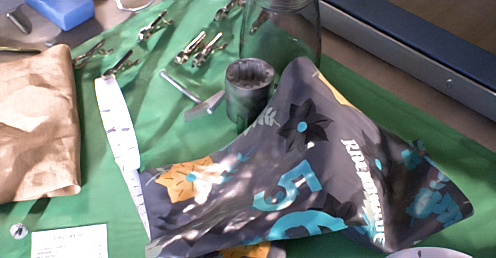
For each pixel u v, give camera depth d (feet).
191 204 2.144
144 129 2.406
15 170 2.226
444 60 2.459
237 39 2.718
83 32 2.756
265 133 2.169
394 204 2.155
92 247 2.089
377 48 2.601
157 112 2.459
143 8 2.814
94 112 2.460
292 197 1.966
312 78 2.145
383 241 2.017
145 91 2.529
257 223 1.918
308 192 1.957
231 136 2.381
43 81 2.470
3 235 2.122
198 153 2.333
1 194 2.192
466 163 2.301
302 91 2.119
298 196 1.958
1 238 2.114
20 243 2.102
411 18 2.612
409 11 2.834
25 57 2.660
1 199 2.183
